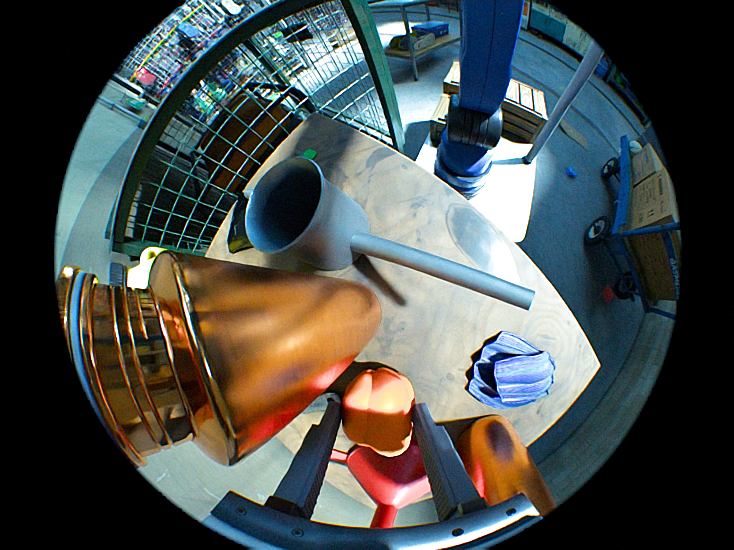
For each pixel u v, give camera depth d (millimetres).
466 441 121
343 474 170
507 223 606
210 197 738
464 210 186
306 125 273
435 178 200
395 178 213
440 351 174
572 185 703
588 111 577
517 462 56
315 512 103
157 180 405
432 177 201
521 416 126
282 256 242
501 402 137
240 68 1056
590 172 637
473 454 95
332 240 154
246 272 59
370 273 206
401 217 205
